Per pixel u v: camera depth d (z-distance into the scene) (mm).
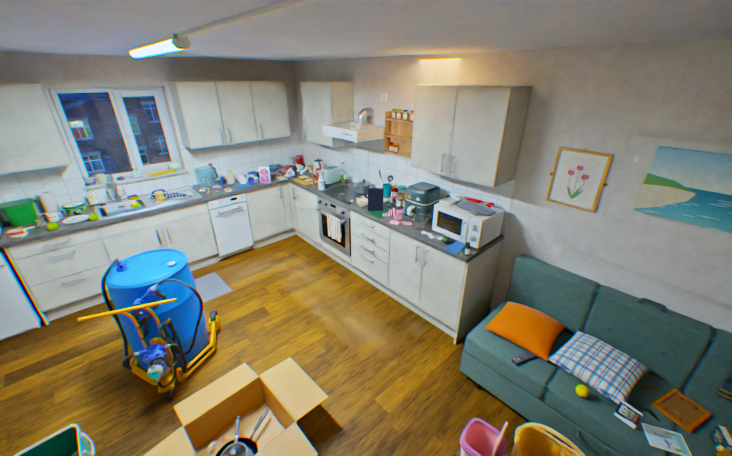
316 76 4104
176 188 3680
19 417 2198
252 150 4377
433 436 2090
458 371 2549
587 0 785
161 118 3651
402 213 3193
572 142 2195
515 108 2210
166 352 2249
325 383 2447
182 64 3541
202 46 2112
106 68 3134
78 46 2140
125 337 2391
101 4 846
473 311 2845
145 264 2302
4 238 2686
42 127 2746
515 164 2508
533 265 2451
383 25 1191
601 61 1958
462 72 2637
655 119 1852
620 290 2235
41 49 2413
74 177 3223
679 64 1720
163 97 3619
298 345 2790
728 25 1167
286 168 4490
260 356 2680
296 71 4404
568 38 1593
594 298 2193
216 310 2986
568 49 2063
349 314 3152
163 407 2267
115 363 2611
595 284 2223
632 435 1681
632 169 1995
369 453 1996
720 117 1665
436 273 2721
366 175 3914
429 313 2933
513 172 2530
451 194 3044
